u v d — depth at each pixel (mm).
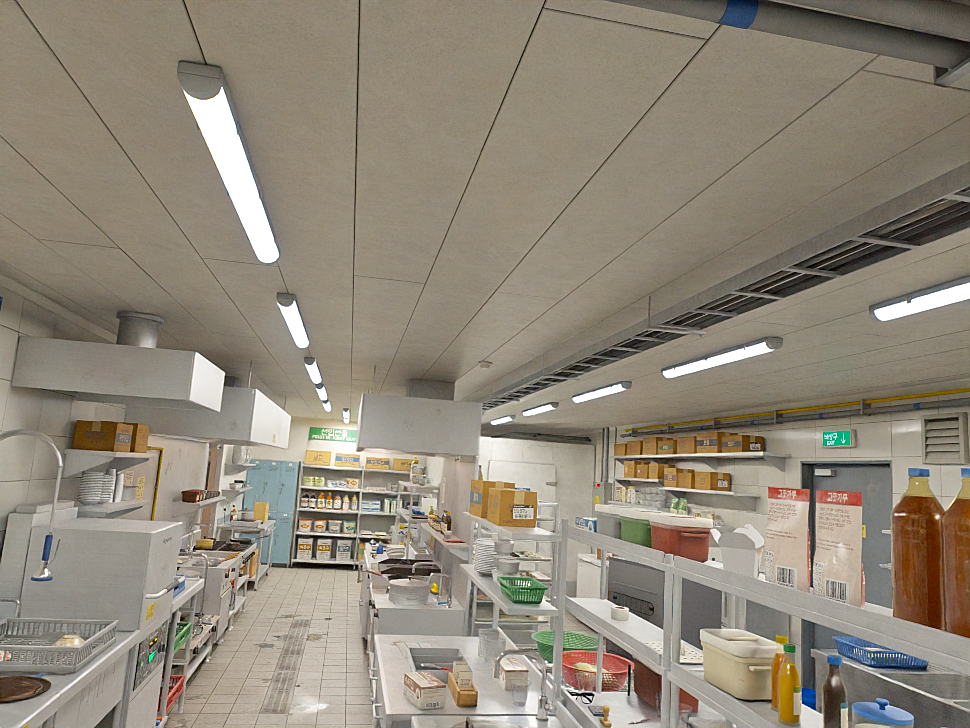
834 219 1933
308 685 5618
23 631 3210
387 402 5198
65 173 1976
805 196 1795
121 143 1756
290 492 11751
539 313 3288
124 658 3364
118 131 1691
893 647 1243
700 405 6582
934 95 1311
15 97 1558
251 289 3197
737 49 1214
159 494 6355
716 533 1995
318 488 11838
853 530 1516
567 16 1159
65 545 3493
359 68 1352
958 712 3303
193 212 2226
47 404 3890
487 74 1343
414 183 1882
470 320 3553
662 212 1965
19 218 2404
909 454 4646
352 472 12456
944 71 1153
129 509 4951
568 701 2842
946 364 3846
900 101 1339
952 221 1616
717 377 4840
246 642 6789
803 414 5780
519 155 1675
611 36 1203
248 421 5376
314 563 12121
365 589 6845
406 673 2971
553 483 10275
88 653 2942
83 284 3325
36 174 1998
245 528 9470
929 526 1336
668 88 1350
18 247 2763
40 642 3143
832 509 1603
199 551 7240
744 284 2176
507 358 4634
